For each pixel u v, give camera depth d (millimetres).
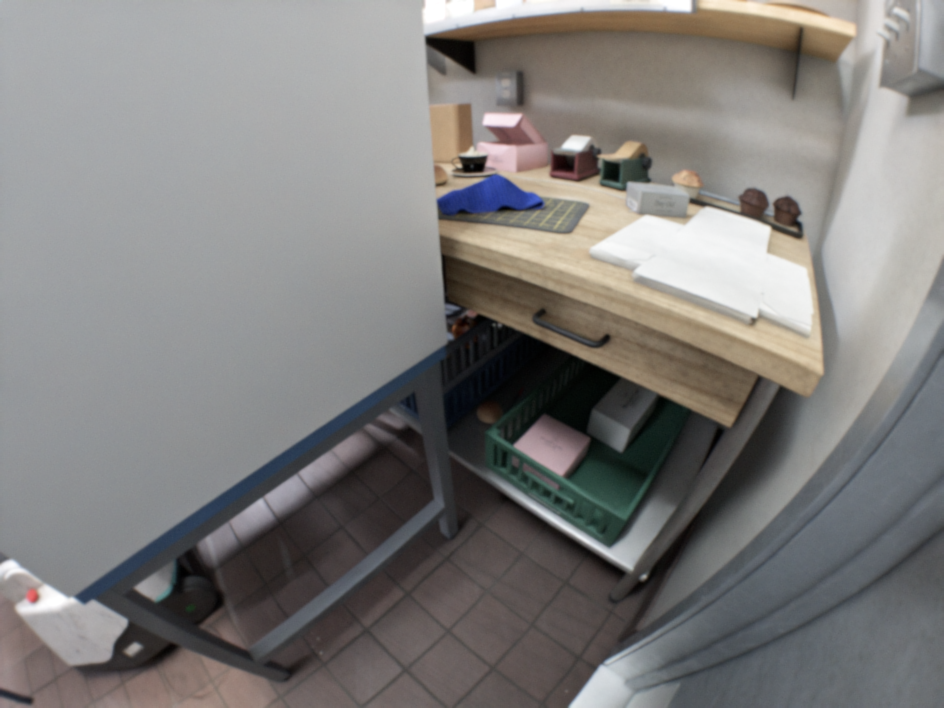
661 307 402
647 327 470
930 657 76
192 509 391
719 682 359
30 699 213
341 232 423
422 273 550
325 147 360
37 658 530
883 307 246
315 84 316
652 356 484
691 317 381
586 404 1192
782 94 585
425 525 914
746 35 518
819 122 554
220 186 297
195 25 203
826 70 472
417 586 971
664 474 959
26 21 92
